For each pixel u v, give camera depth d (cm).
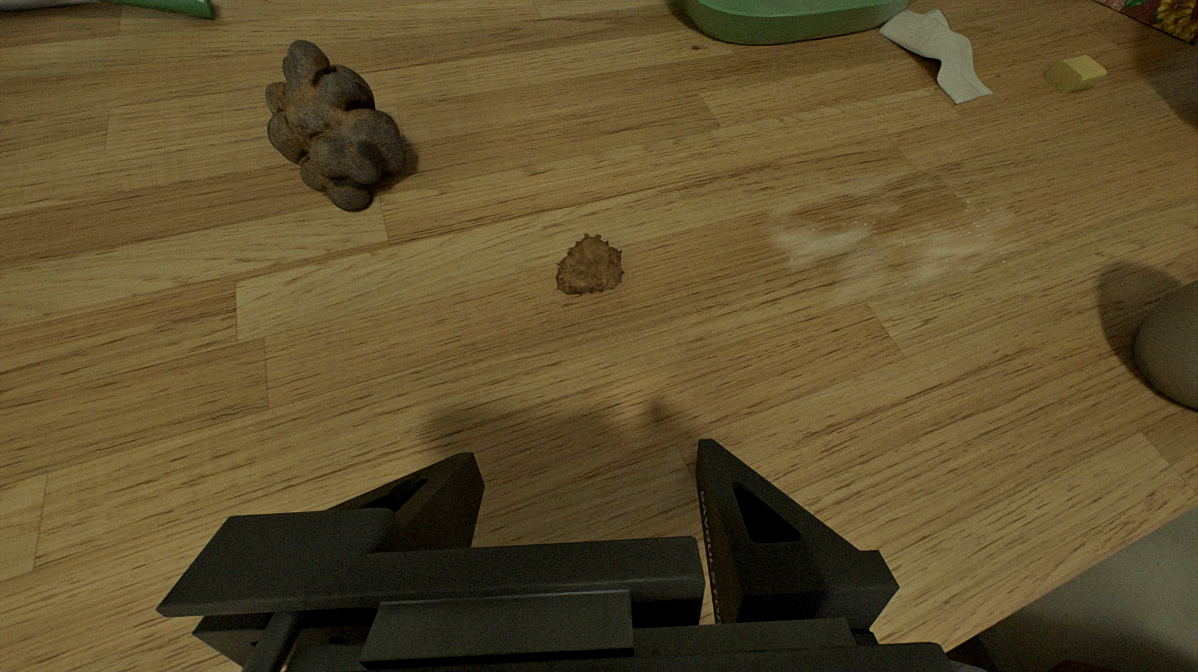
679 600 6.9
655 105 32.5
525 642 6.1
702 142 31.1
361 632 7.3
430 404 21.2
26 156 25.7
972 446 22.5
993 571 19.9
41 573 17.0
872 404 23.1
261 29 32.6
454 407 21.2
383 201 26.4
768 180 29.9
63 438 19.2
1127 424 23.9
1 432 19.1
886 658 5.5
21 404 19.7
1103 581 73.0
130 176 25.7
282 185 26.3
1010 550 20.4
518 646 6.1
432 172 27.8
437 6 35.7
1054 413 23.8
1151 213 31.7
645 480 20.4
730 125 32.2
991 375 24.5
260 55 31.3
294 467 19.4
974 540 20.5
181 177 26.0
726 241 27.2
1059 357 25.5
